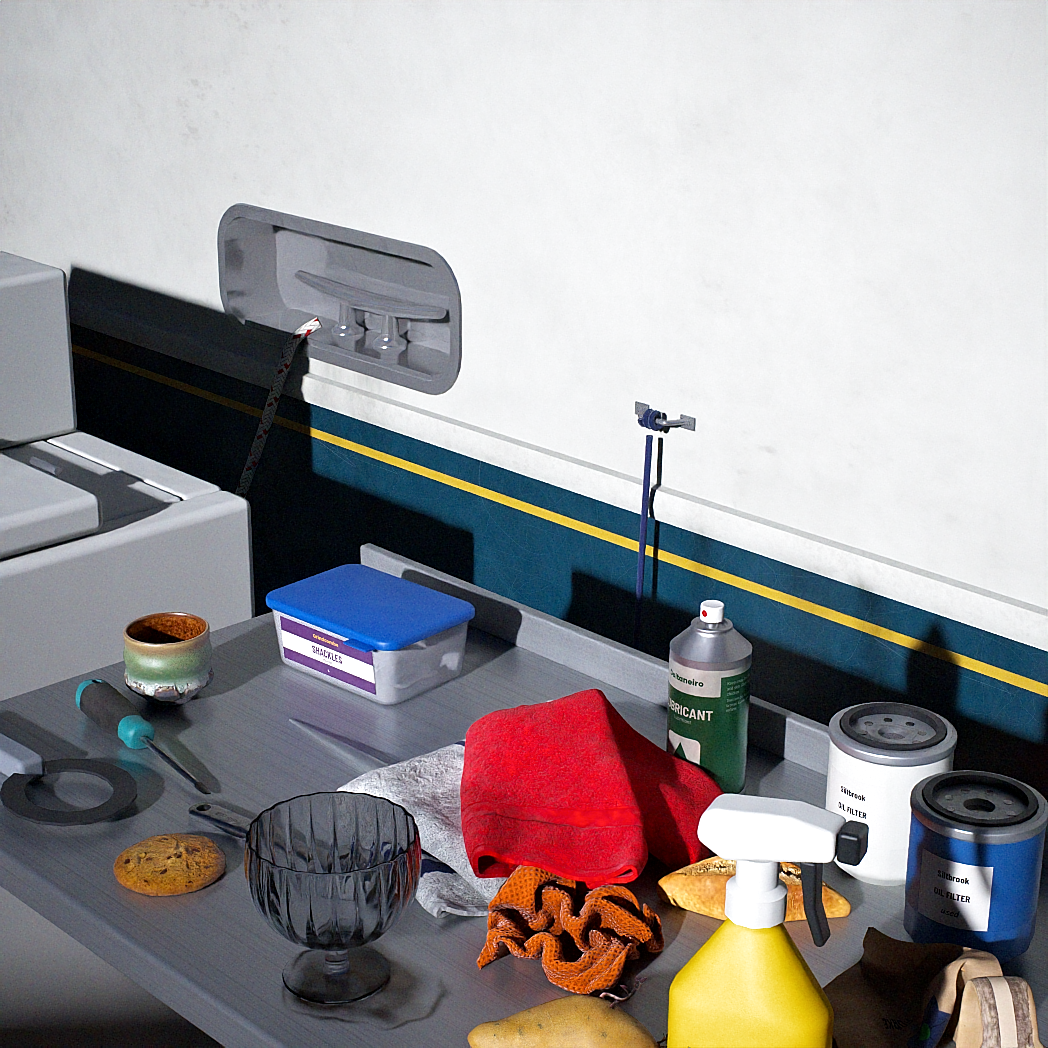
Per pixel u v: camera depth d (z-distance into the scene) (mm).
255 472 2913
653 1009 1355
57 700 1810
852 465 2109
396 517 2696
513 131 2360
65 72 3030
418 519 2662
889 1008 1339
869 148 1999
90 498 2049
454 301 2501
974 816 1379
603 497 2374
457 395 2545
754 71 2081
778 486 2191
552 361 2404
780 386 2155
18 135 3171
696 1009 1126
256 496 2925
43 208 3168
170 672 1770
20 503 2025
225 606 2191
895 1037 1318
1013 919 1377
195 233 2881
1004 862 1358
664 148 2196
